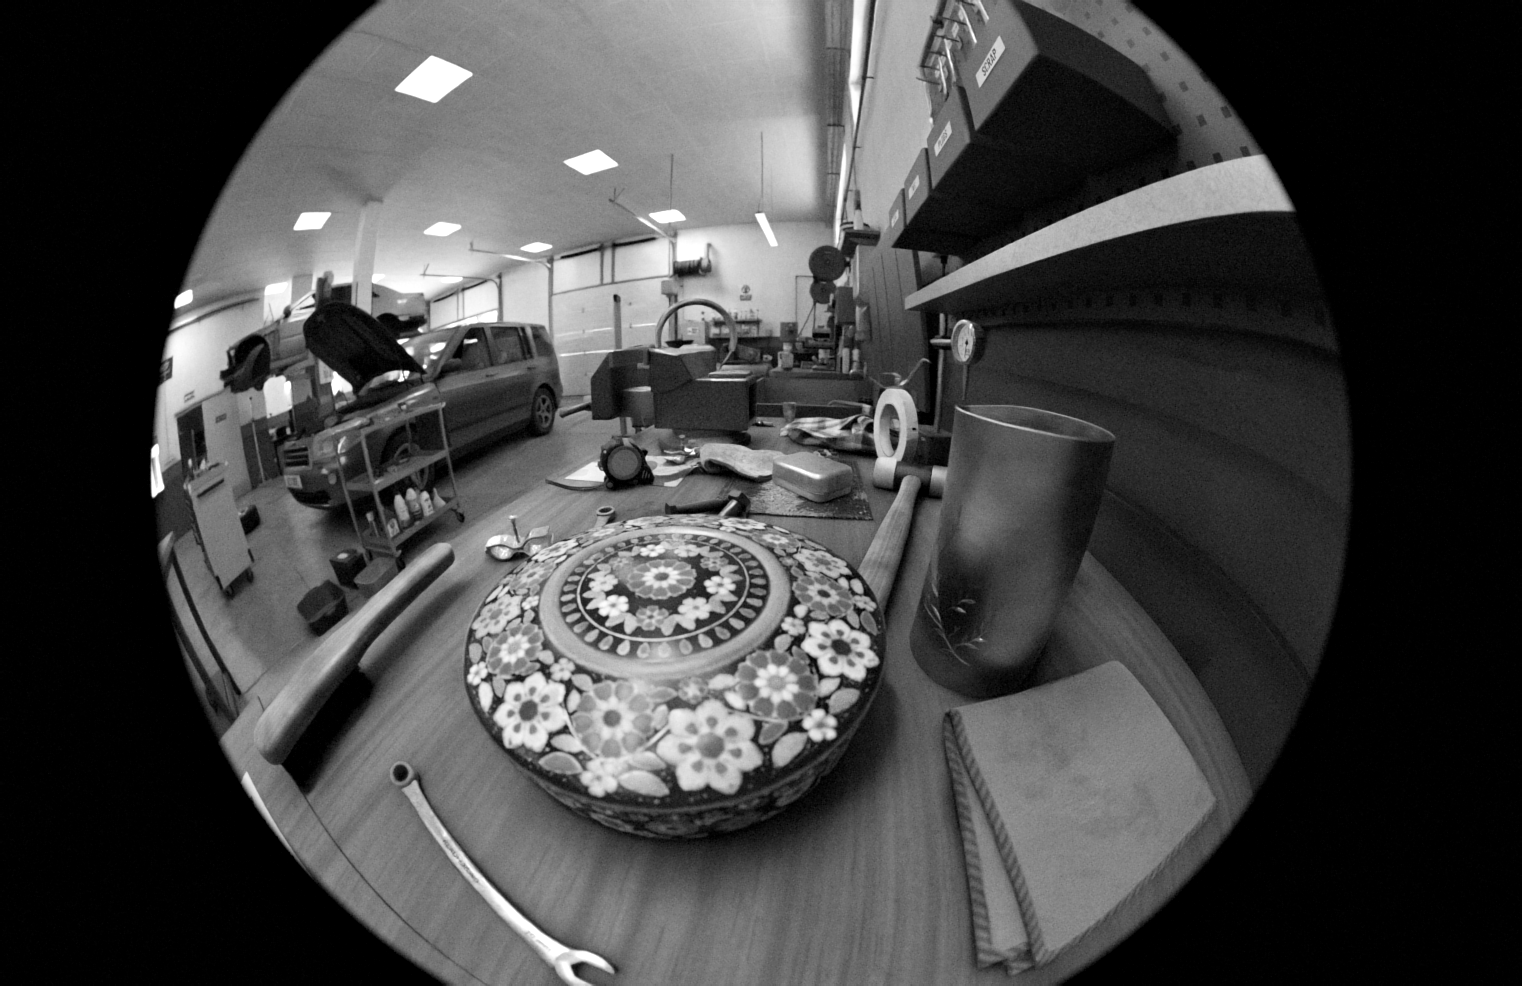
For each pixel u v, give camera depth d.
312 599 0.944
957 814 0.098
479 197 3.785
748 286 7.767
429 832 0.061
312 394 3.524
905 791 0.117
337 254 2.952
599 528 0.227
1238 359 0.090
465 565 0.281
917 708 0.164
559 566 0.169
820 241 7.183
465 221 4.452
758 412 1.014
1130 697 0.110
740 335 8.034
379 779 0.071
